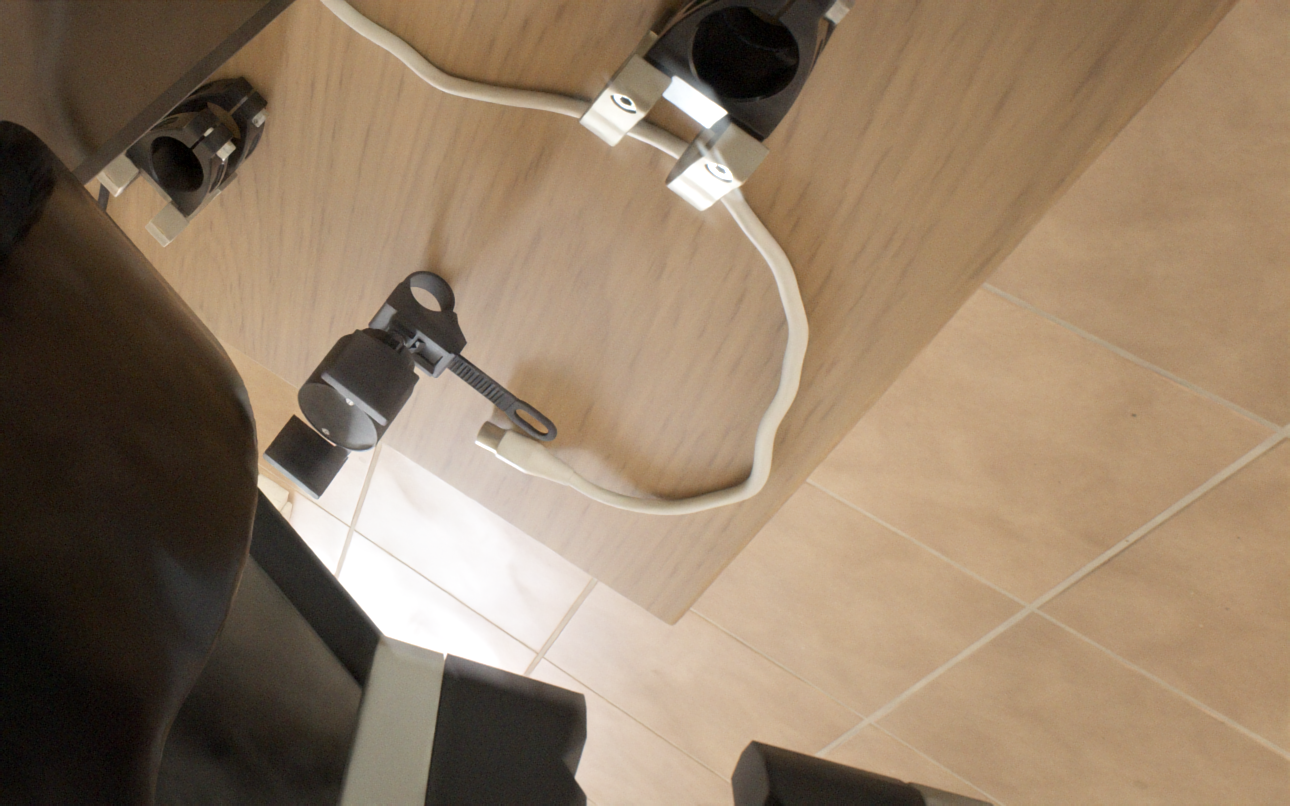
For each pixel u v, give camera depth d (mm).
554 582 1621
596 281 494
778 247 425
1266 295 846
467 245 528
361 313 606
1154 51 319
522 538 1602
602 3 412
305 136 549
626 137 440
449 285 551
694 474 529
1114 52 325
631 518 575
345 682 98
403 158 518
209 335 78
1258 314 857
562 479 569
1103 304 922
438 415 620
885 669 1326
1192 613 1043
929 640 1257
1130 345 929
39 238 67
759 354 465
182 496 59
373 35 476
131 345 65
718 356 478
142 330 68
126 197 674
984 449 1069
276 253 619
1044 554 1100
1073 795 1269
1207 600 1026
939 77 357
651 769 1770
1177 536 1006
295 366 675
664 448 531
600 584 1558
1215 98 790
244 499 62
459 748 74
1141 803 1217
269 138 565
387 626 2009
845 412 457
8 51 241
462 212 517
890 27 357
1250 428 912
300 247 603
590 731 1810
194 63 317
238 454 65
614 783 1865
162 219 548
